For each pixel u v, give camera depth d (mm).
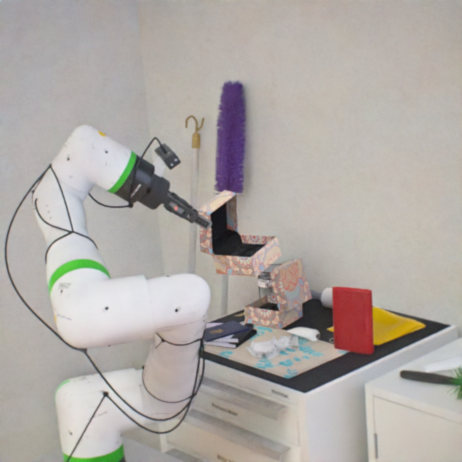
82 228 2278
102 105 3443
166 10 3372
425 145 2737
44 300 3401
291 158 3110
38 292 3383
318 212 3079
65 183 2367
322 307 2989
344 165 2962
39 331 3405
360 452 2587
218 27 3212
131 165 2379
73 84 3362
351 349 2656
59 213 2301
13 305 3330
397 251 2891
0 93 3200
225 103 3160
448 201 2724
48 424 3475
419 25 2664
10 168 3257
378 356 2614
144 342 3688
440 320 2834
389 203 2873
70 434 2383
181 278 2105
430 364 2498
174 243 3620
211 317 3563
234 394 2575
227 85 3159
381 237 2922
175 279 2102
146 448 2627
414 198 2805
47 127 3322
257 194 3255
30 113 3276
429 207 2774
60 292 2084
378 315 2854
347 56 2863
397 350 2644
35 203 2364
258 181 3238
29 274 3352
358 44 2825
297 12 2960
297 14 2962
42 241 3367
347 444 2551
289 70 3035
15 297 3331
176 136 3480
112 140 2385
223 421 2675
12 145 3251
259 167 3221
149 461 2559
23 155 3281
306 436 2458
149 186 2409
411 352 2662
